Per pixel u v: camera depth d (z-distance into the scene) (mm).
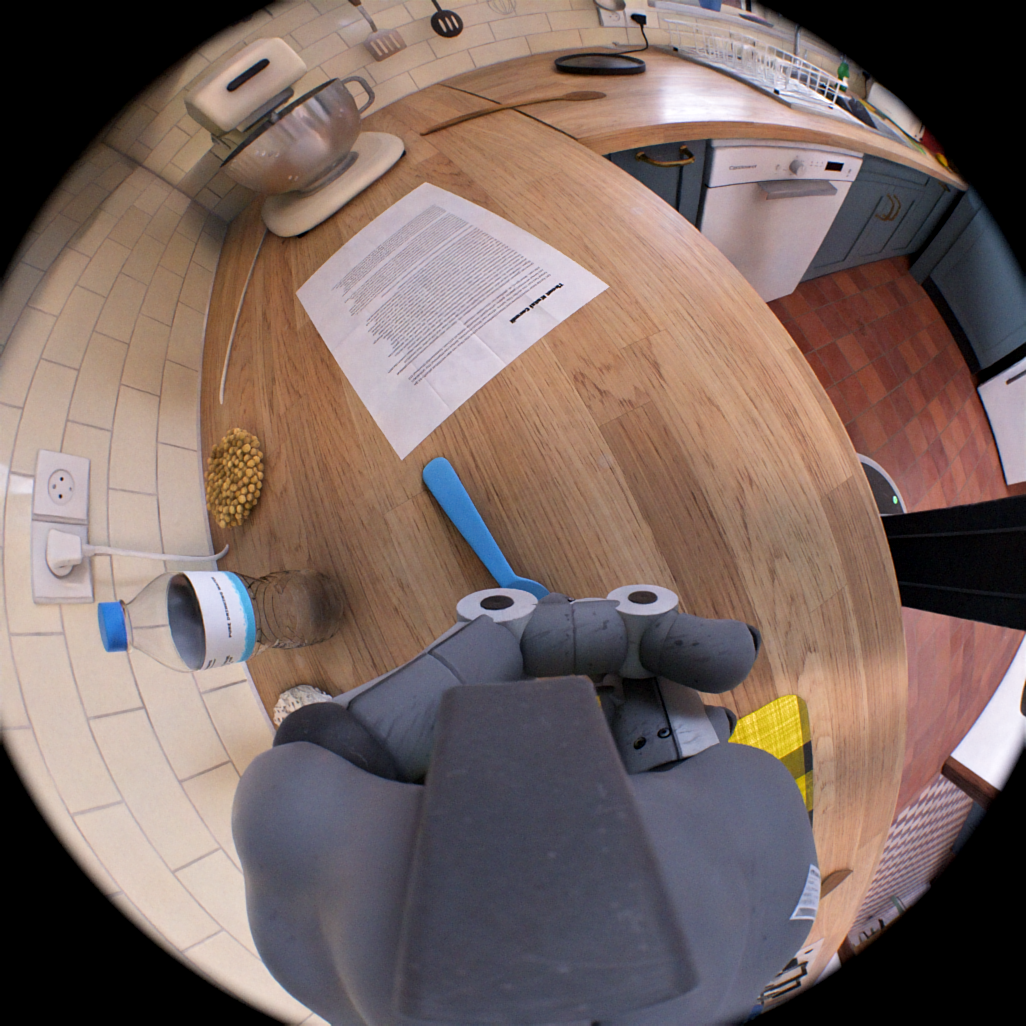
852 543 184
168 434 309
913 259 698
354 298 306
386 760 53
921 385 772
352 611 274
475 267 274
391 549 269
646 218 240
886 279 805
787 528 201
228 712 254
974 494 626
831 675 178
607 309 243
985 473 582
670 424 227
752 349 214
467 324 269
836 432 192
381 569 269
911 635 737
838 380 923
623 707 95
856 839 120
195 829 125
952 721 492
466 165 297
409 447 271
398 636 262
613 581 228
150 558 223
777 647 195
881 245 594
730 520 212
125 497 225
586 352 244
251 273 377
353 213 333
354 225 327
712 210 461
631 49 270
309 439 300
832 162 251
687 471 222
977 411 598
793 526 199
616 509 232
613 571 229
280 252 367
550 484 243
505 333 260
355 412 289
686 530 219
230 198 423
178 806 128
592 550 233
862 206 393
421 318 281
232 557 322
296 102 191
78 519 150
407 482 269
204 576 158
